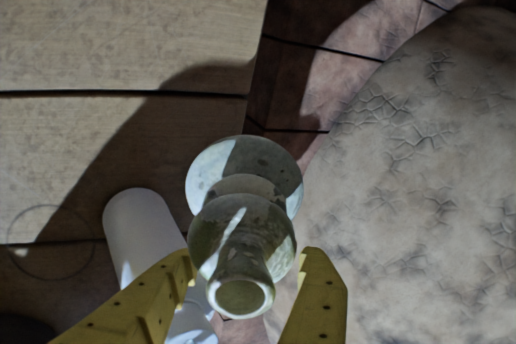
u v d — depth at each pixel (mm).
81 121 258
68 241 301
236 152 131
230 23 278
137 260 232
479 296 370
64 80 239
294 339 76
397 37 503
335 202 495
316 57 458
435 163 422
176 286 105
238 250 97
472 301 374
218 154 132
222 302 95
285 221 105
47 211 274
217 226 103
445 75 455
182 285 110
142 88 271
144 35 252
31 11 205
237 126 323
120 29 242
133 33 248
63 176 269
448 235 398
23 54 216
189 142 309
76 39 230
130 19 242
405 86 477
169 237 254
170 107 287
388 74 499
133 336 81
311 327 80
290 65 447
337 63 477
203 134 311
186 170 319
